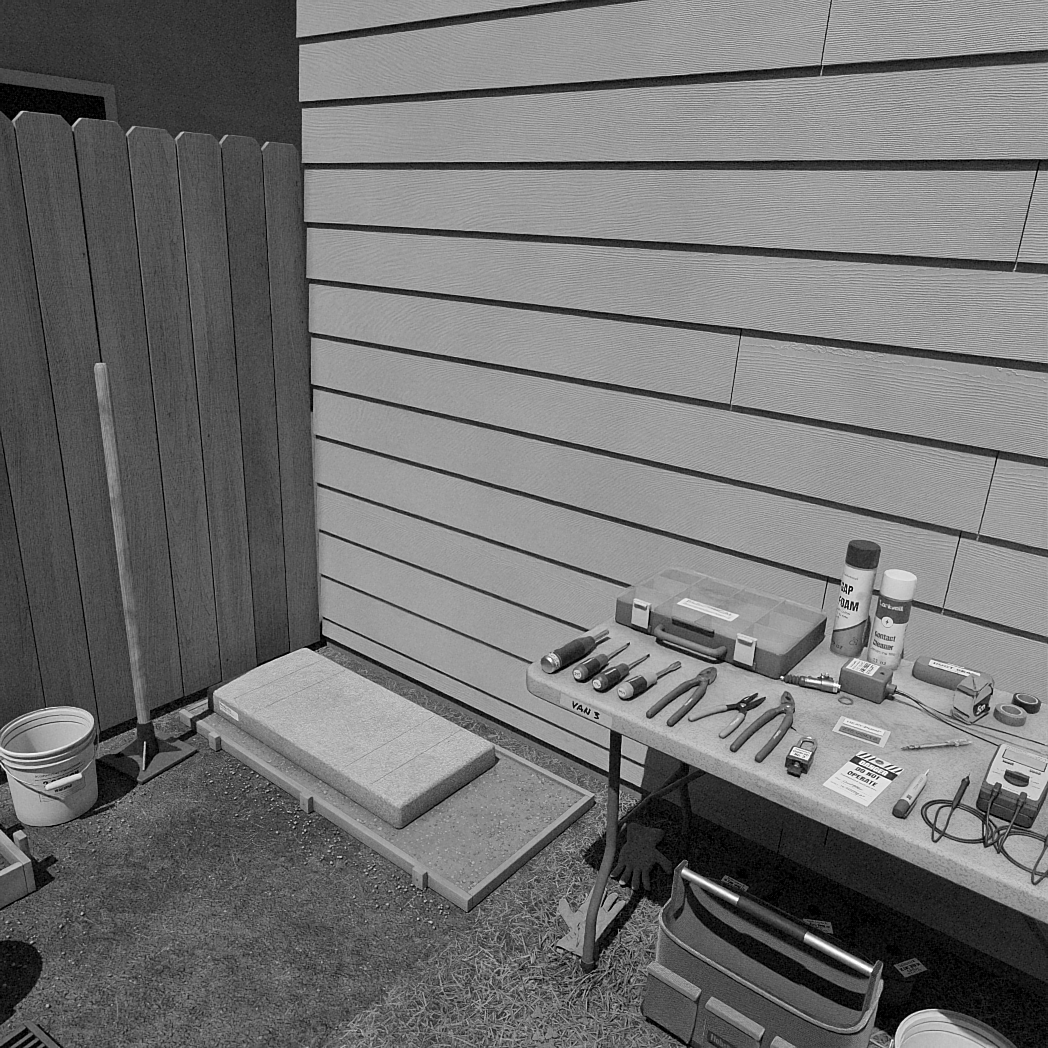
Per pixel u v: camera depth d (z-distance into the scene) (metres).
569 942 2.011
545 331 2.346
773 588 2.104
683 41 1.921
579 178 2.171
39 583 2.442
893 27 1.661
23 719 2.406
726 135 1.910
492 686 2.806
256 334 2.801
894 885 2.093
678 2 1.912
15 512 2.345
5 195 2.147
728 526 2.136
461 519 2.713
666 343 2.128
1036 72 1.544
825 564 2.001
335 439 3.004
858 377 1.860
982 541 1.786
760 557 2.099
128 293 2.445
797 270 1.889
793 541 2.039
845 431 1.908
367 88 2.530
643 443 2.231
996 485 1.742
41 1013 1.806
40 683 2.514
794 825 2.220
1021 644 1.785
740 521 2.114
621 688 1.644
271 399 2.906
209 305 2.647
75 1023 1.787
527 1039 1.795
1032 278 1.622
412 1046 1.768
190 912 2.080
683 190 2.006
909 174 1.709
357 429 2.924
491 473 2.587
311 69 2.660
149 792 2.497
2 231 2.160
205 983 1.892
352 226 2.719
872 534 1.923
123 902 2.101
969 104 1.616
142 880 2.173
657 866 2.295
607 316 2.218
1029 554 1.737
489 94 2.281
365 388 2.847
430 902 2.144
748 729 1.552
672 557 2.264
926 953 1.909
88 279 2.350
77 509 2.477
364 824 2.355
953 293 1.708
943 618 1.872
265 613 3.104
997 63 1.578
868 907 2.169
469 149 2.354
